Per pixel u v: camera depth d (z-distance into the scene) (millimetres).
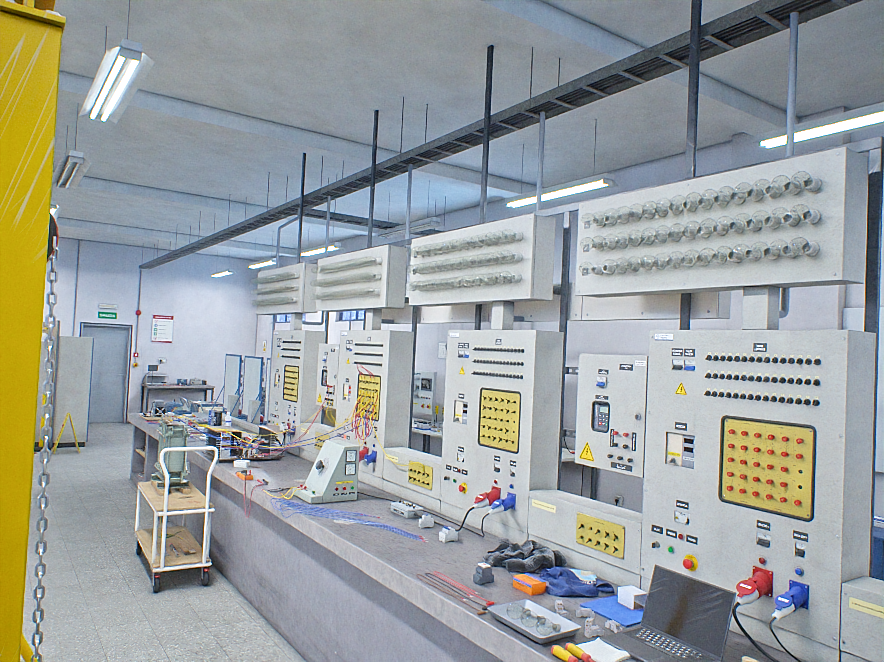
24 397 696
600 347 6953
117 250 14145
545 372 3493
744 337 2502
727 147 5872
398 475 4500
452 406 4029
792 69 2745
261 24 4130
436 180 7137
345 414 5207
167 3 3927
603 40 3984
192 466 6185
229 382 9133
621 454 2950
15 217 691
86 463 9574
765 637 2378
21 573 695
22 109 695
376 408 4811
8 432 688
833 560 2199
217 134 6366
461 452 3928
